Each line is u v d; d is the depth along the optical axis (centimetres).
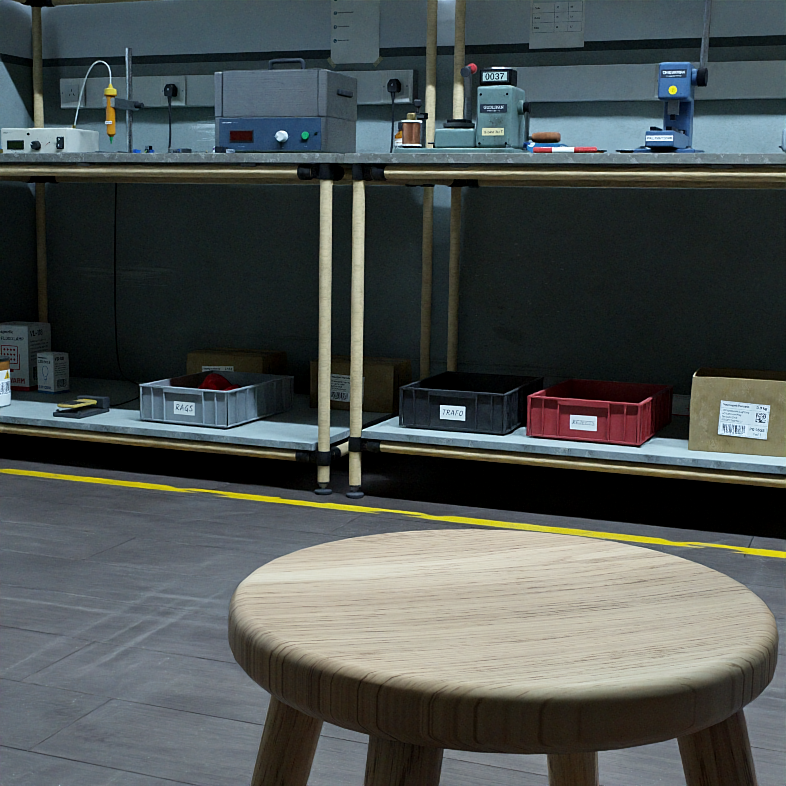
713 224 329.6
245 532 260.6
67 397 359.1
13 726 161.6
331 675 57.8
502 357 354.8
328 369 292.5
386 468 327.9
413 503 289.1
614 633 63.6
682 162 256.6
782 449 266.1
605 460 271.4
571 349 347.4
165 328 393.1
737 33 321.6
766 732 163.8
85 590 219.3
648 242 336.2
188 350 391.1
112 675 179.8
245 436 302.5
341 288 369.9
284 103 306.9
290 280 375.6
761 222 325.2
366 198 363.6
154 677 179.3
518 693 55.3
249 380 344.8
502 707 55.1
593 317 344.1
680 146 273.4
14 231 396.1
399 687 56.2
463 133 282.7
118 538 254.1
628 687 56.1
